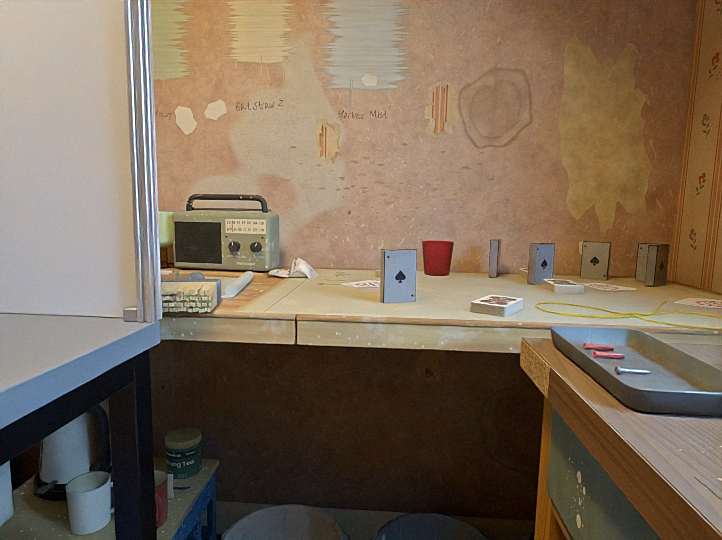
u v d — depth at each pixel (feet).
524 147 3.853
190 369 4.303
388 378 4.185
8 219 1.990
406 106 3.875
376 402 4.221
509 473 4.221
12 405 1.237
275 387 4.269
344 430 4.276
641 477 0.982
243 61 3.917
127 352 1.754
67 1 1.850
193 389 4.326
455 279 3.506
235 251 3.615
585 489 1.464
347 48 3.847
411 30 3.797
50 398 1.372
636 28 3.681
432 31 3.787
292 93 3.925
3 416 1.210
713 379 1.350
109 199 1.939
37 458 4.528
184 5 3.894
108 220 1.951
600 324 2.164
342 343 2.214
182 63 3.954
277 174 4.020
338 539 3.361
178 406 4.358
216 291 2.392
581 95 3.771
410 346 2.193
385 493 4.328
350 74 3.872
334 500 4.372
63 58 1.881
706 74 3.489
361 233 4.035
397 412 4.220
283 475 4.375
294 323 2.221
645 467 0.968
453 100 3.844
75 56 1.875
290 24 3.855
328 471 4.338
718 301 2.774
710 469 0.940
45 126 1.924
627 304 2.657
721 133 3.311
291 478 4.373
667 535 0.886
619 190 3.844
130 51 1.788
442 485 4.279
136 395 1.882
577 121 3.798
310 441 4.313
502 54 3.773
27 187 1.964
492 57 3.781
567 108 3.791
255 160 4.018
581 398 1.298
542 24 3.724
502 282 3.402
